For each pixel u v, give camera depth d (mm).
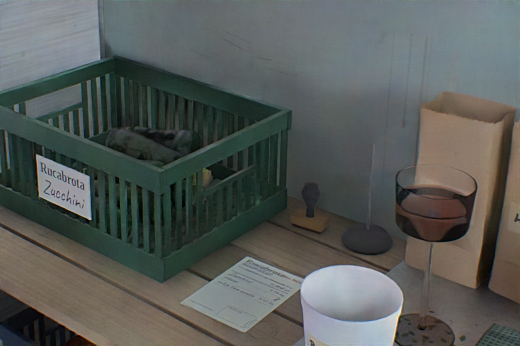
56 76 1479
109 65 1565
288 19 1385
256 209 1358
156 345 1098
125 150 1429
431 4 1224
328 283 1024
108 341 1108
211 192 1259
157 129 1491
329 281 1024
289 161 1462
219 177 1495
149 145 1414
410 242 1179
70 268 1253
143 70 1535
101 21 1665
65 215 1319
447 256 1156
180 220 1220
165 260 1214
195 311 1164
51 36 1577
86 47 1644
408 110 1291
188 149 1415
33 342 1481
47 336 1747
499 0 1162
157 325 1135
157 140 1463
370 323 927
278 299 1192
